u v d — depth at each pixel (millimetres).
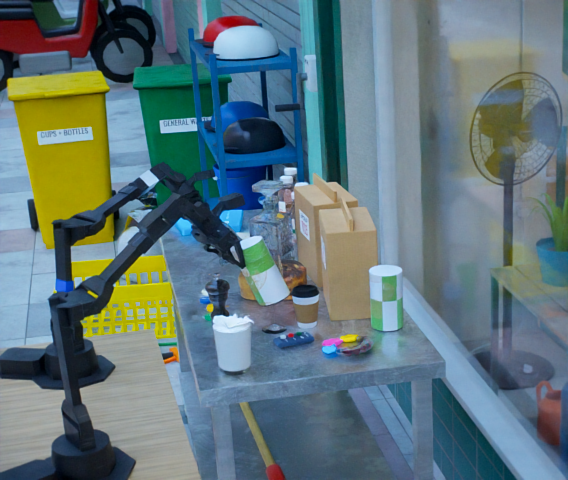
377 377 2450
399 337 2601
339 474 3065
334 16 3599
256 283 2470
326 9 3649
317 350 2555
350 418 3374
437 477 3376
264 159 4531
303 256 3047
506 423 2886
